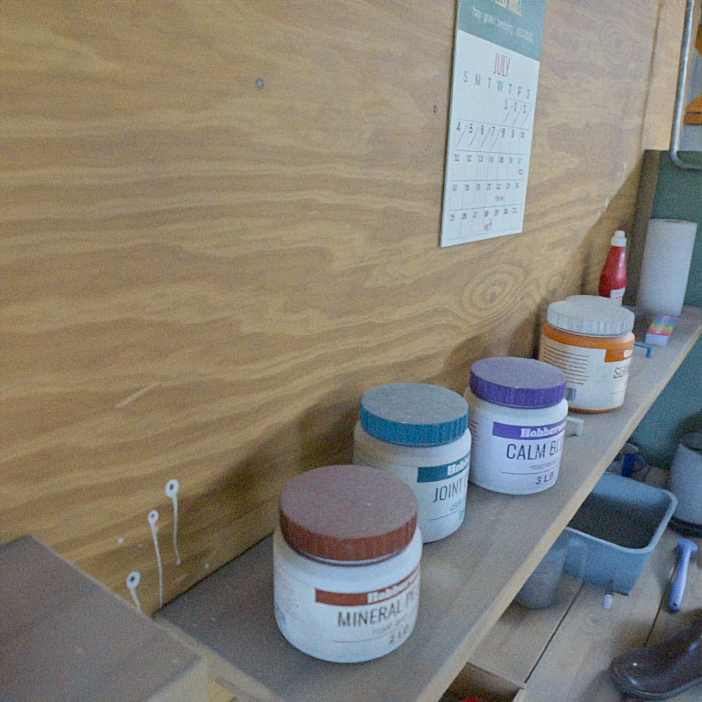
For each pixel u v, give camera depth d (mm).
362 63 628
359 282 703
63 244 414
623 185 1552
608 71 1276
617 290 1371
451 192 824
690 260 1543
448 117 787
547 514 707
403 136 714
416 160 747
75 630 348
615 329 940
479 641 556
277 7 521
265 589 579
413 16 682
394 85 680
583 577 1359
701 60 5913
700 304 1686
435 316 869
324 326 668
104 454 475
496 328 1059
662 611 1272
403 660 501
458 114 797
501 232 983
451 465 628
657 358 1247
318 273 641
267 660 498
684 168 1607
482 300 988
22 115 375
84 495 468
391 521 483
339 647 488
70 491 457
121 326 464
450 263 873
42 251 403
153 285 480
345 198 651
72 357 437
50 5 374
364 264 704
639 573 1322
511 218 1004
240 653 504
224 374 562
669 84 1753
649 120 1641
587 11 1110
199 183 495
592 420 955
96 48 403
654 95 1634
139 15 423
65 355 432
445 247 852
